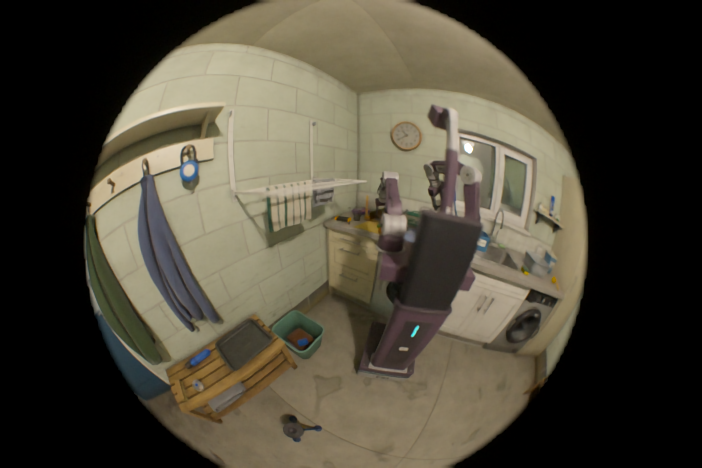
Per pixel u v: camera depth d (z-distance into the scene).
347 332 1.360
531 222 0.655
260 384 0.725
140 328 0.204
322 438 0.443
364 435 0.458
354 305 1.682
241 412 0.513
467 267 0.406
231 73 0.353
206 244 0.643
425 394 0.684
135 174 0.199
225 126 0.523
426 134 1.102
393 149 1.358
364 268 1.399
